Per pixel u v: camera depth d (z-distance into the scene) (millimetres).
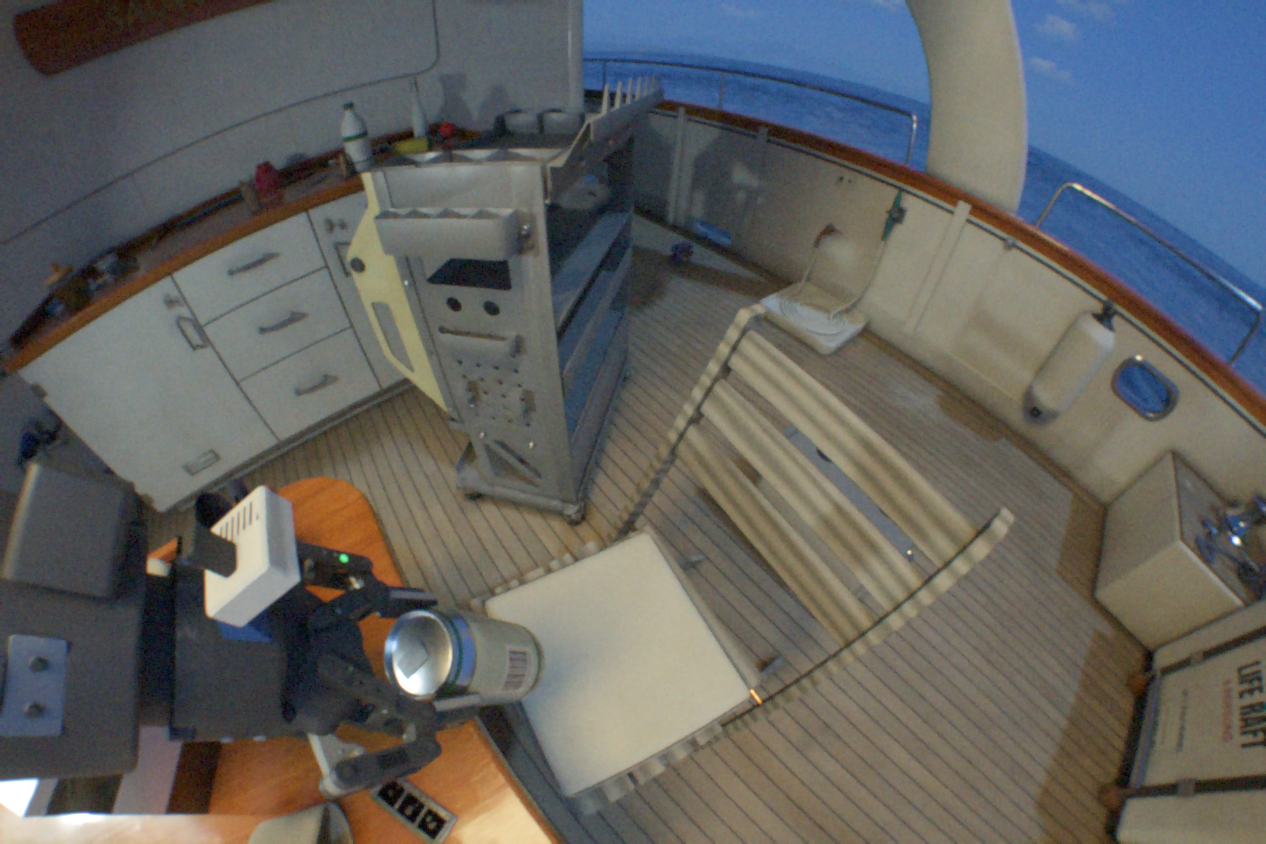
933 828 660
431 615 227
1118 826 459
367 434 1494
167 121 748
